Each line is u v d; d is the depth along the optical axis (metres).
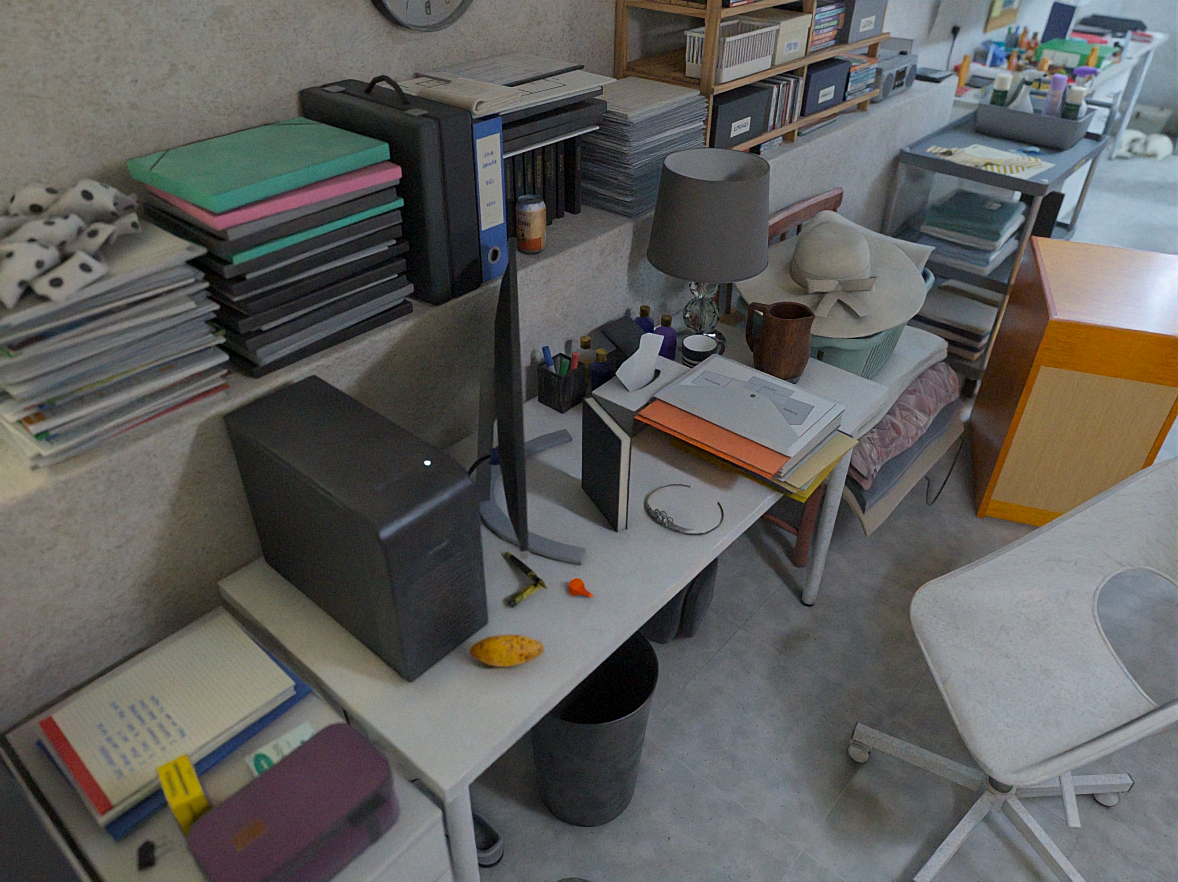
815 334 2.104
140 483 1.323
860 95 2.756
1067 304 2.408
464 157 1.560
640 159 1.991
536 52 2.068
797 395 1.820
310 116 1.648
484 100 1.586
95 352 1.216
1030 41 4.321
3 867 0.851
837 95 2.642
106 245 1.291
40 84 1.315
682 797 1.963
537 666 1.350
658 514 1.651
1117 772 2.027
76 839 1.139
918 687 2.223
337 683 1.317
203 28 1.465
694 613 2.238
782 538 2.680
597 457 1.595
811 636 2.358
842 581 2.532
